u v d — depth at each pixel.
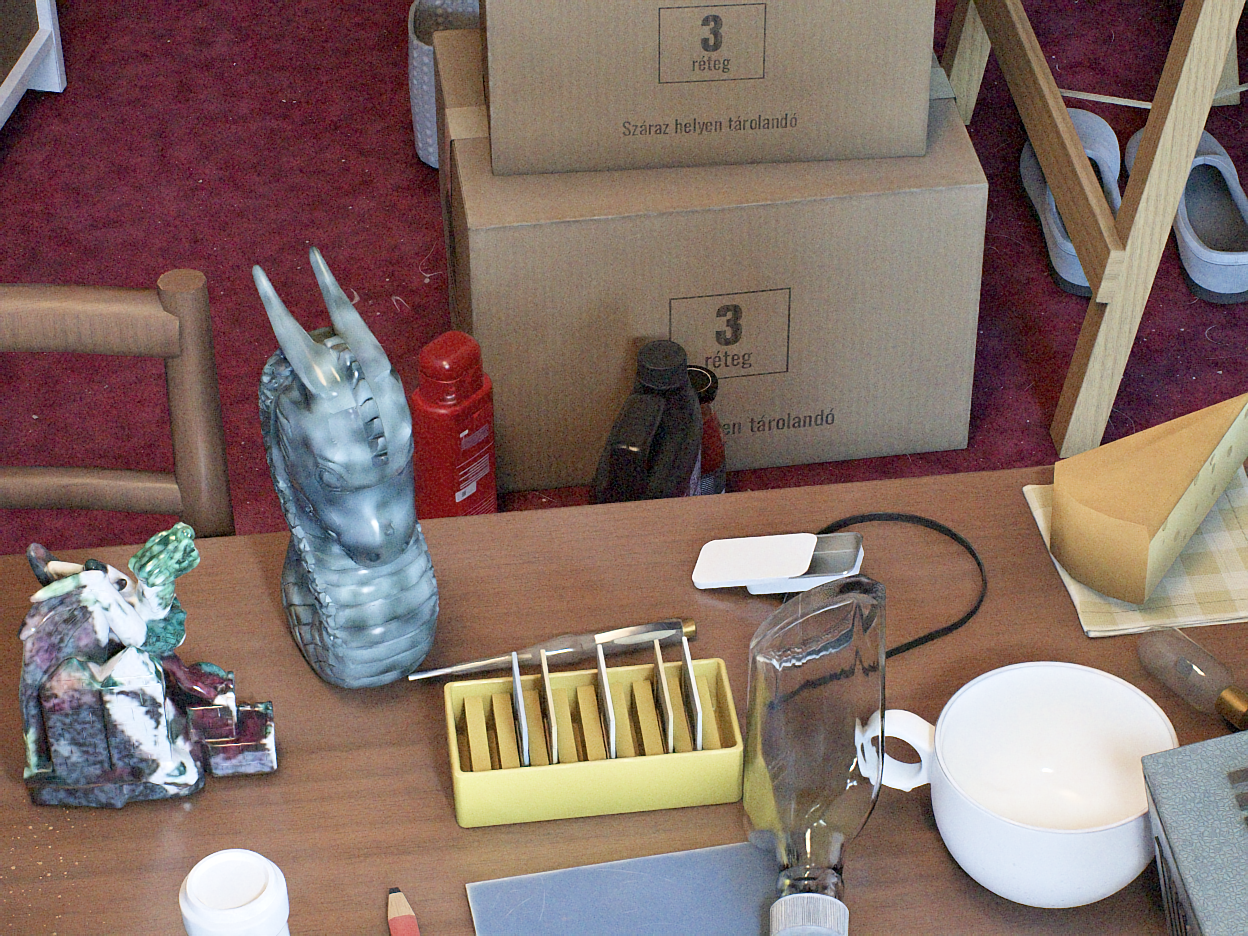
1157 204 2.654
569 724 1.435
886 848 1.410
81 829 1.422
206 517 1.596
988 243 3.076
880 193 2.637
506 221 2.606
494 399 2.716
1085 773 1.423
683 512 1.590
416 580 1.454
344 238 3.088
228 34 3.381
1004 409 2.875
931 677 1.496
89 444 2.843
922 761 1.390
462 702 1.452
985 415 2.868
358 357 1.394
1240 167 3.175
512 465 2.765
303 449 1.405
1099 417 2.795
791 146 2.657
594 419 2.743
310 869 1.402
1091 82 3.298
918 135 2.660
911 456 2.823
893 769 1.410
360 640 1.452
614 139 2.637
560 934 1.366
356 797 1.437
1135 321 2.731
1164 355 2.936
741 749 1.412
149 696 1.394
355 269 3.048
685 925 1.370
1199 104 2.594
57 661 1.389
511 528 1.582
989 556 1.563
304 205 3.132
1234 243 3.048
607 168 2.658
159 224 3.108
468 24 3.187
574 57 2.583
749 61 2.597
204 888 1.012
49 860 1.407
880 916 1.379
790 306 2.695
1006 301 3.002
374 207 3.129
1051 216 3.017
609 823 1.423
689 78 2.602
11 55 3.170
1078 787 1.423
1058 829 1.324
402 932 1.364
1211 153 3.061
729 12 2.566
